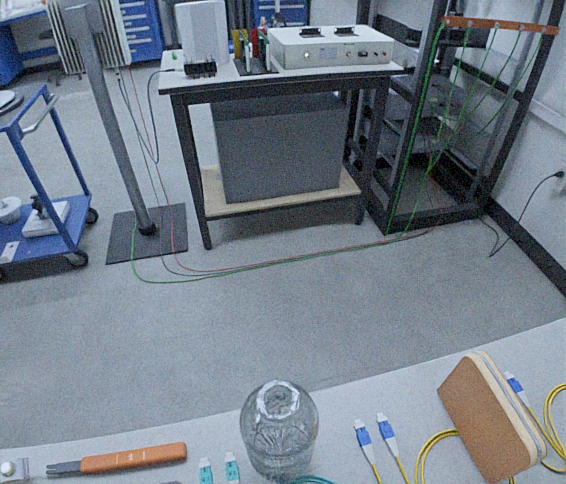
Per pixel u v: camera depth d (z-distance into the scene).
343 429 0.393
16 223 1.600
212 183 1.713
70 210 1.668
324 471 0.360
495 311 1.415
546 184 1.477
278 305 1.445
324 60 1.216
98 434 1.061
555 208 1.452
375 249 1.686
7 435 1.031
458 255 1.656
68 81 3.655
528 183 1.578
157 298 1.471
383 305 1.444
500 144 1.707
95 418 1.099
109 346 1.300
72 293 1.485
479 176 1.737
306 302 1.456
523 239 1.663
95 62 1.170
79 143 2.518
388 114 1.658
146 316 1.404
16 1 3.379
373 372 1.231
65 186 2.098
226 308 1.434
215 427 0.394
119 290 1.501
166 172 2.194
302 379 1.214
